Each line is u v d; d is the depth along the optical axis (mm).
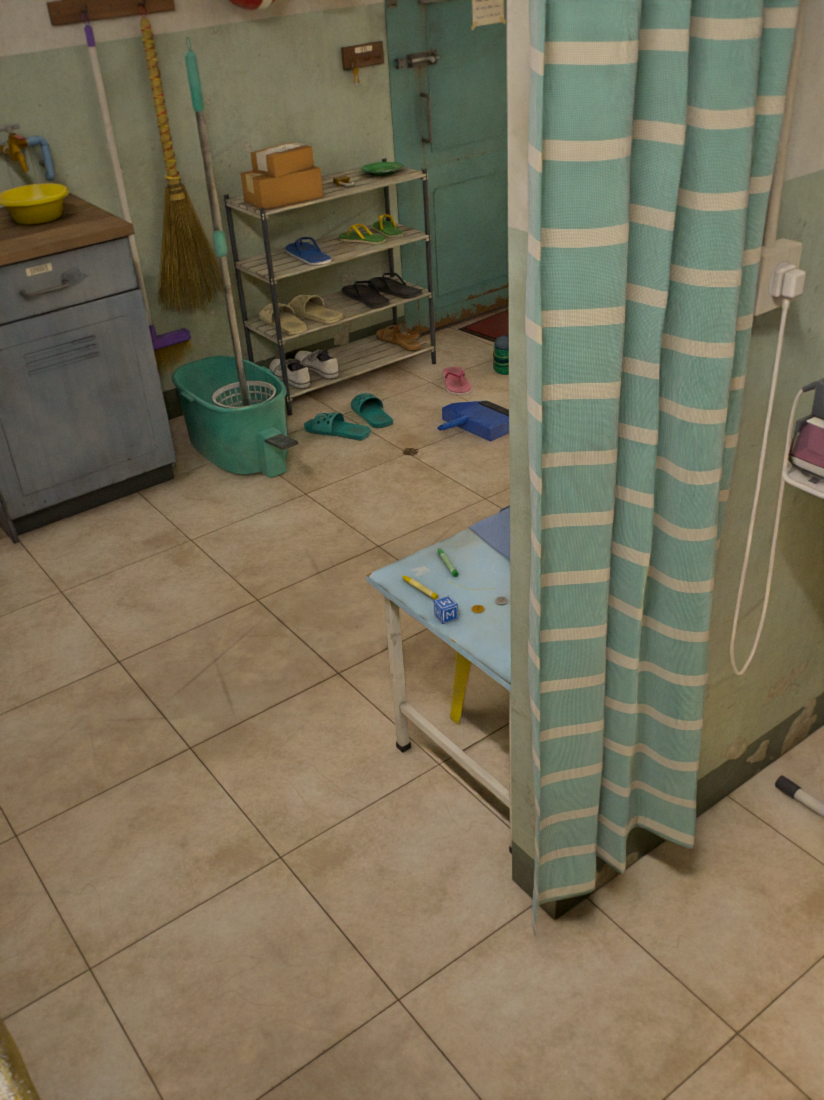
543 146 1065
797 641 2026
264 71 3432
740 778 2136
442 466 3361
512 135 1232
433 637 2619
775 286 1418
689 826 1764
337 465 3406
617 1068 1663
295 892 1987
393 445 3501
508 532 2148
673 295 1276
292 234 3750
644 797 1785
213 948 1893
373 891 1979
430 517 3102
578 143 1053
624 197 1087
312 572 2893
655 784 1742
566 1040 1708
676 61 1061
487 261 4362
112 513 3227
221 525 3131
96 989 1835
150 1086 1681
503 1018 1747
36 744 2372
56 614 2793
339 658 2571
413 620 2683
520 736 1754
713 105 1133
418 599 1976
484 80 3973
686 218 1219
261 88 3451
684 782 1701
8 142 2900
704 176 1177
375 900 1961
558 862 1671
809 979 1775
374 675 2509
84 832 2142
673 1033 1707
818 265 1531
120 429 3136
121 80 3174
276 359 3870
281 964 1857
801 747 2230
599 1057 1680
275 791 2209
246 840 2101
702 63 1120
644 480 1331
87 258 2860
